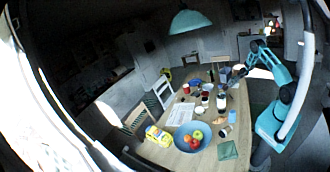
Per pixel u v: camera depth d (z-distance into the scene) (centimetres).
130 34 263.3
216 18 269.6
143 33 315.4
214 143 66.7
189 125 83.2
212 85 117.6
